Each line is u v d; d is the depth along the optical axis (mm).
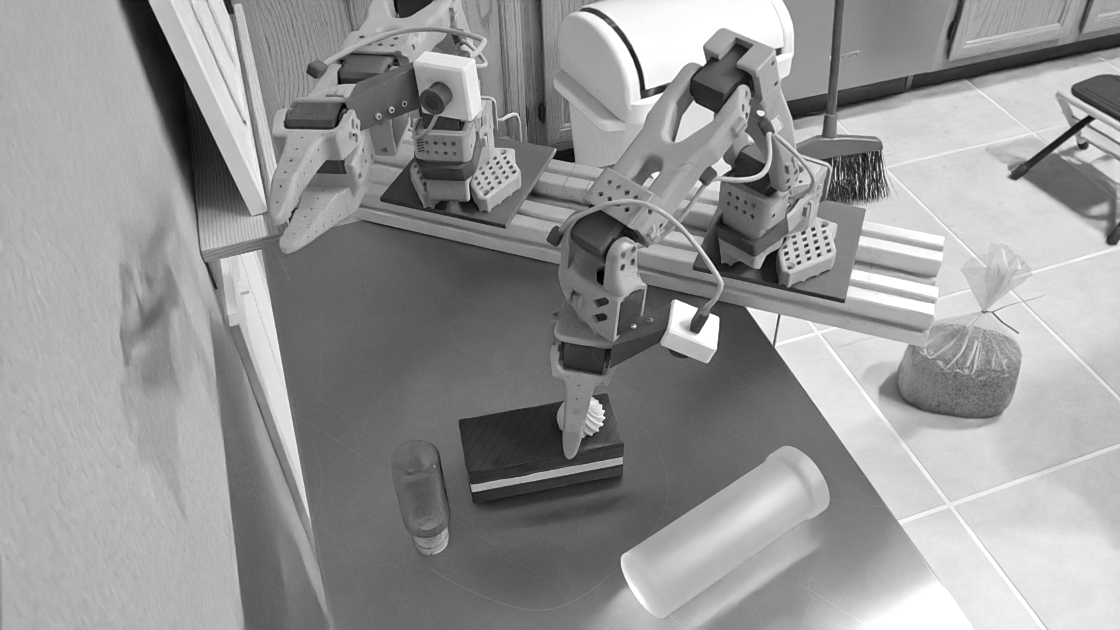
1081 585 1599
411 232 980
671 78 1748
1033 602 1580
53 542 372
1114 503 1717
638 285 657
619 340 668
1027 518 1700
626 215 639
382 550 707
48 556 362
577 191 964
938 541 1671
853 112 2685
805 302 865
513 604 672
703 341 644
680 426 786
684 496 735
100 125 671
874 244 886
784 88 2479
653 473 752
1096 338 2021
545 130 2336
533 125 2326
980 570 1627
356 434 788
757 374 826
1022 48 2704
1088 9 2670
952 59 2612
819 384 1946
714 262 863
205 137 1211
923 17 2477
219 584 682
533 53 2196
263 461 1146
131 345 598
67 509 398
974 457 1802
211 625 620
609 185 654
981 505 1723
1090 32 2753
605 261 649
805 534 708
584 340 679
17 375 379
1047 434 1837
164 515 570
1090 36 2763
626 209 644
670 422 789
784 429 781
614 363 677
